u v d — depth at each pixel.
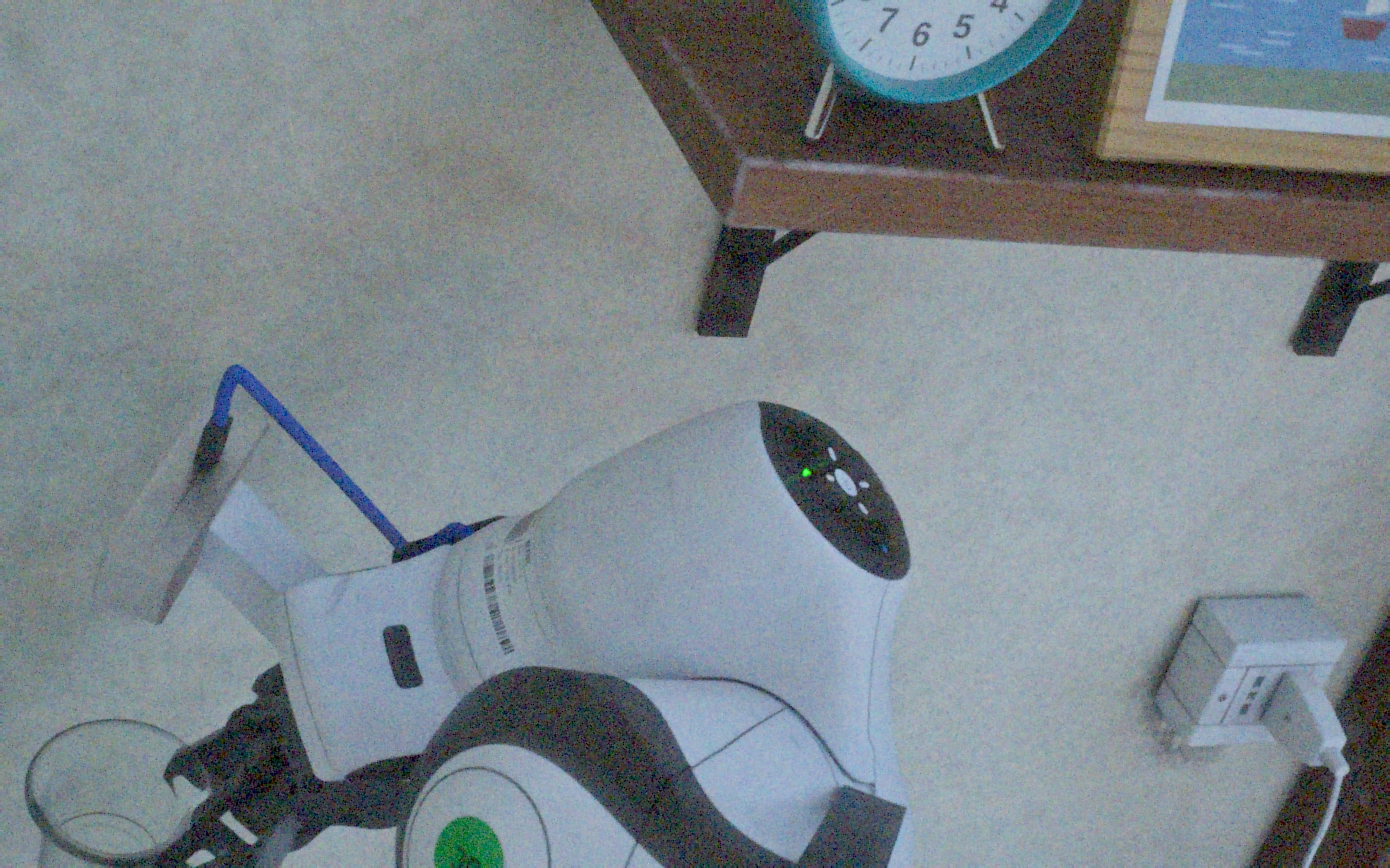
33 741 0.884
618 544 0.559
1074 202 0.604
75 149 0.713
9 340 0.754
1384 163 0.654
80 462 0.798
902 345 0.887
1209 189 0.619
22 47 0.684
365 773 0.577
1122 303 0.910
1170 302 0.919
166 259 0.752
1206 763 1.158
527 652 0.582
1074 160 0.614
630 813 0.457
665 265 0.821
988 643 1.034
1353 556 1.077
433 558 0.613
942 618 1.011
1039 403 0.935
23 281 0.740
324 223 0.762
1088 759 1.123
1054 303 0.898
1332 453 1.019
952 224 0.595
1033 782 1.121
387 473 0.847
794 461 0.545
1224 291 0.924
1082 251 0.883
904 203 0.585
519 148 0.766
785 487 0.539
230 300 0.771
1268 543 1.049
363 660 0.578
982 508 0.968
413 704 0.581
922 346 0.891
